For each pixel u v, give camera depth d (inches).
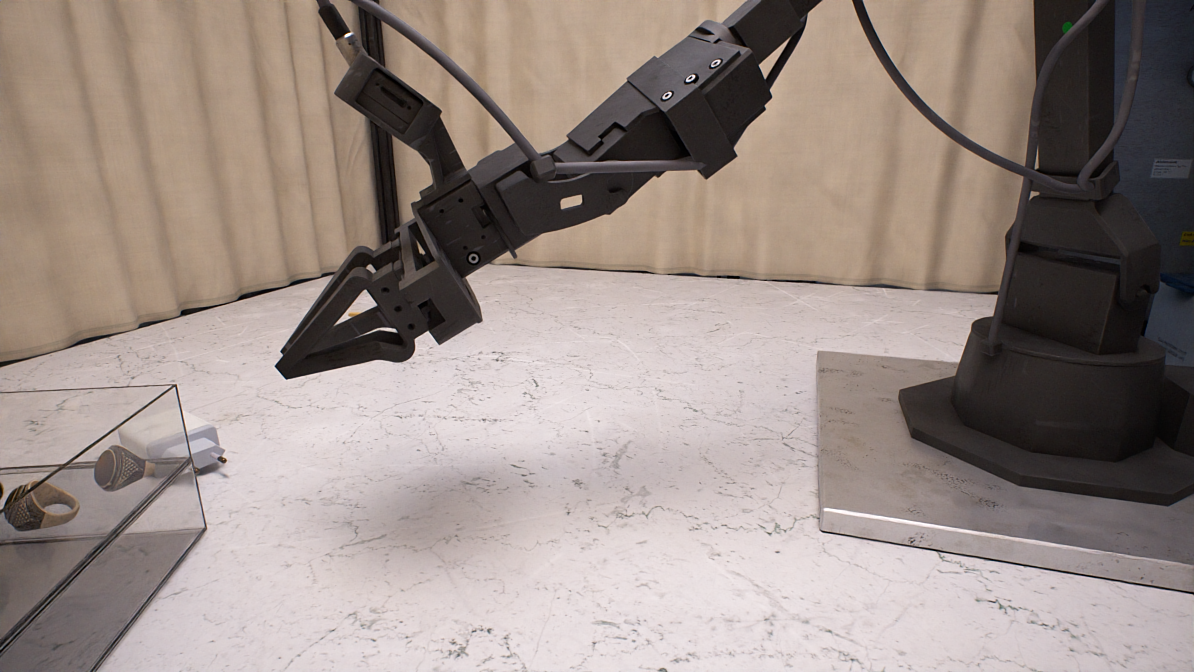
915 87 40.37
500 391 25.42
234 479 18.78
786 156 43.38
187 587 14.20
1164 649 12.37
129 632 12.88
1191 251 81.20
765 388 25.67
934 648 12.44
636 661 12.15
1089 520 15.41
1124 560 14.11
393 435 21.61
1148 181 80.20
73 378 26.92
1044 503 16.14
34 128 29.48
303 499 17.72
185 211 37.01
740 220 46.10
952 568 14.78
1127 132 80.28
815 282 98.56
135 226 34.16
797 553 15.34
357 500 17.67
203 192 37.57
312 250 46.59
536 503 17.51
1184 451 17.92
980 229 40.93
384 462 19.78
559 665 12.07
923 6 38.99
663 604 13.66
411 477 18.89
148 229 34.58
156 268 35.21
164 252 35.66
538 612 13.43
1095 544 14.48
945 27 38.52
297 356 13.66
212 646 12.52
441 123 13.54
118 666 12.04
